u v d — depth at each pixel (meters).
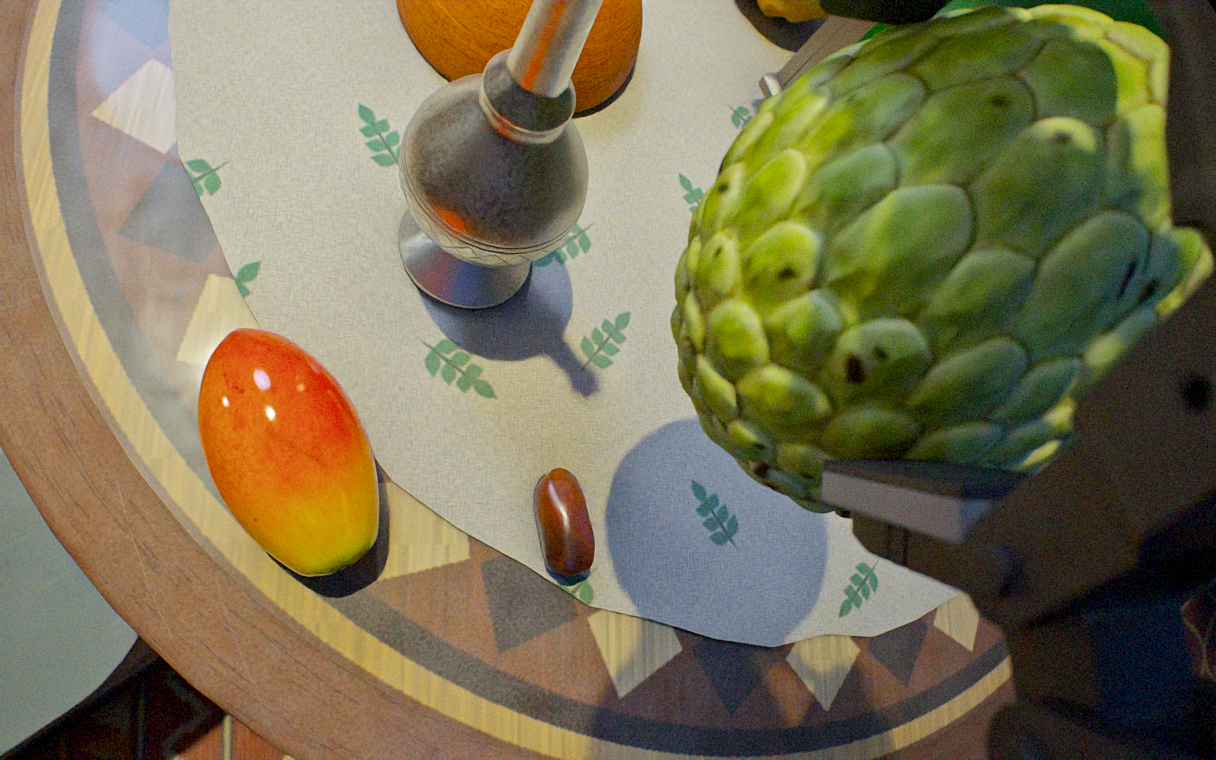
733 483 0.283
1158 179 0.075
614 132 0.297
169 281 0.213
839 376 0.102
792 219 0.101
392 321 0.240
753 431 0.122
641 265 0.287
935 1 0.099
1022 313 0.086
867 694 0.290
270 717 0.200
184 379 0.209
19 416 0.187
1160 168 0.074
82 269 0.202
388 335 0.238
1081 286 0.081
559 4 0.133
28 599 0.360
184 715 0.618
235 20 0.238
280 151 0.236
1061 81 0.077
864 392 0.101
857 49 0.112
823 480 0.103
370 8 0.262
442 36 0.253
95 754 0.576
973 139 0.082
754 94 0.338
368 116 0.252
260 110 0.235
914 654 0.305
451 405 0.242
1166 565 0.059
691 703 0.256
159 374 0.207
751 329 0.109
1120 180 0.076
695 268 0.123
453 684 0.223
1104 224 0.078
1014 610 0.060
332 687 0.209
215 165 0.225
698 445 0.280
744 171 0.113
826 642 0.287
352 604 0.216
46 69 0.207
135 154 0.216
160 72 0.224
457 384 0.244
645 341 0.280
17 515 0.366
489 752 0.224
